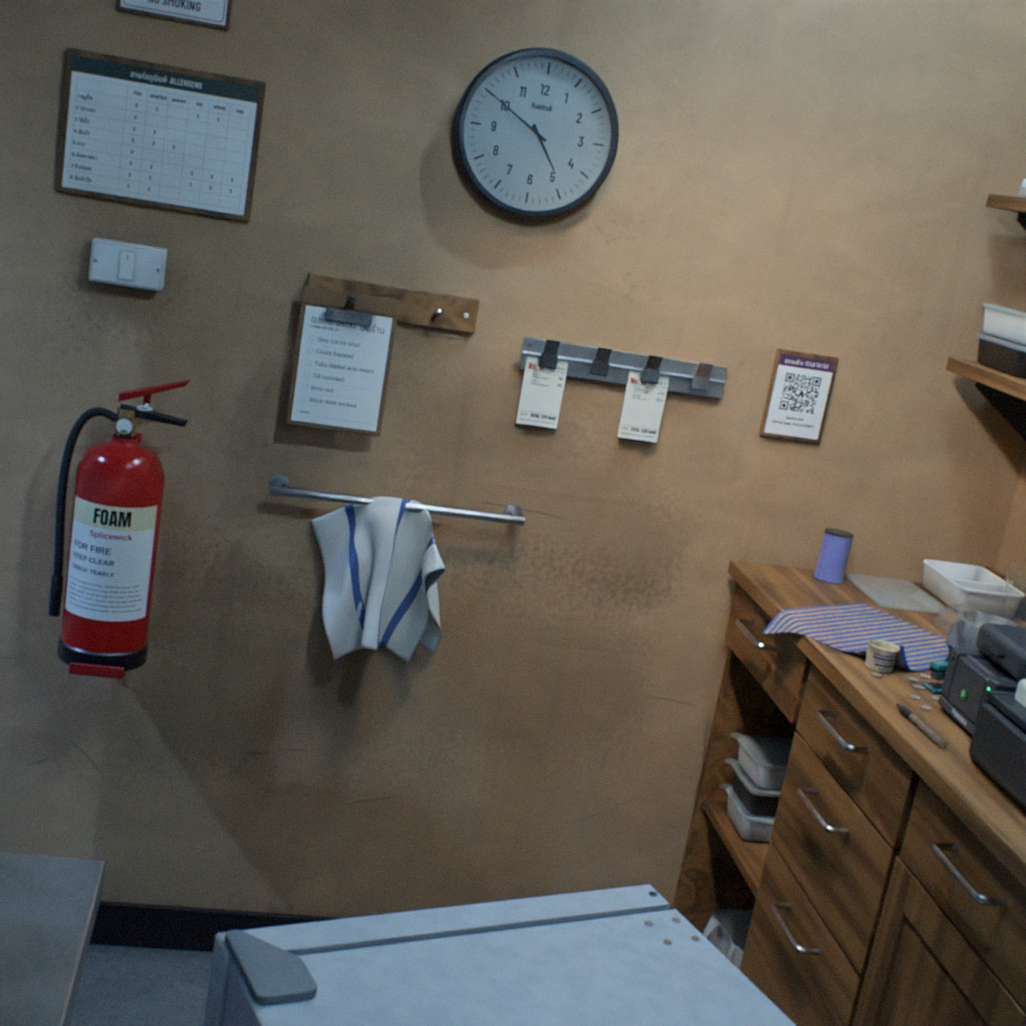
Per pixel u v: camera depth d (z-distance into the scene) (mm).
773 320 2589
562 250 2499
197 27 2315
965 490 2737
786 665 2383
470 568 2634
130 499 2341
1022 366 2434
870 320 2616
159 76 2315
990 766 1789
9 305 2389
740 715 2755
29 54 2289
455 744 2726
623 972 1348
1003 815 1707
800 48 2464
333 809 2726
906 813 1922
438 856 2785
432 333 2505
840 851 2092
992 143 2559
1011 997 1612
